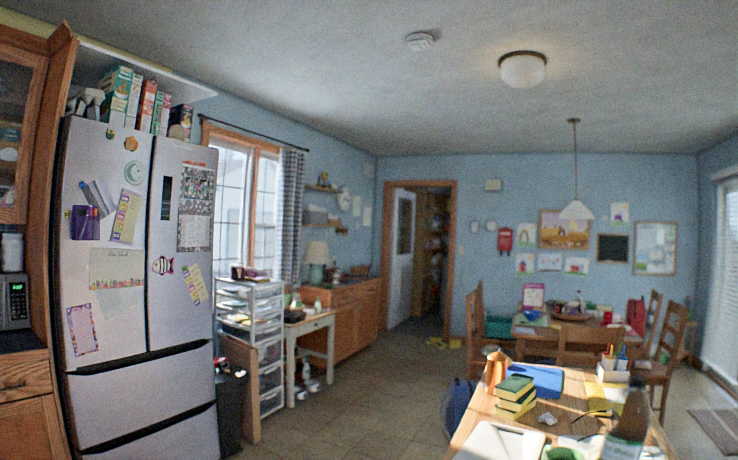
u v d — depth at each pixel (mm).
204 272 1694
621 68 1764
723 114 2047
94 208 1147
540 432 815
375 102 2833
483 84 2308
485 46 1785
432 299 6551
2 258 1097
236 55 1995
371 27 1684
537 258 4061
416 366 3610
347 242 4395
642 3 1151
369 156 4885
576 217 2636
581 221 3847
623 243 3612
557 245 3958
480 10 1453
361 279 4015
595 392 998
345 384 3097
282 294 2532
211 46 1859
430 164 4719
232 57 2020
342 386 3050
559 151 4002
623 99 2203
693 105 2033
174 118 1792
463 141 3938
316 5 1493
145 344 1368
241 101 2759
